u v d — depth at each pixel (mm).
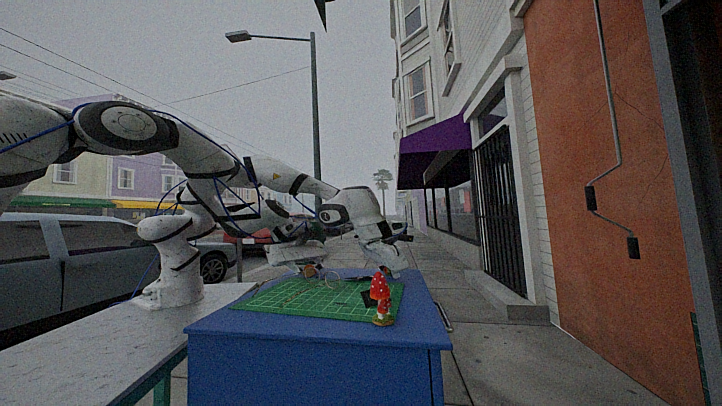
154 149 463
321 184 761
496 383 1284
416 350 320
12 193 351
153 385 460
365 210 588
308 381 340
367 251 690
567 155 1672
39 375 442
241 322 384
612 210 1353
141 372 443
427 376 315
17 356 507
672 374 1103
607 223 1391
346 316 391
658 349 1156
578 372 1353
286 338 340
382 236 603
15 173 341
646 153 1154
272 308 434
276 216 693
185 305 781
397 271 554
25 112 341
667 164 1069
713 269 864
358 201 587
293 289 544
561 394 1196
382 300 354
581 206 1576
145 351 513
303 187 748
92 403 370
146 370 448
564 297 1795
